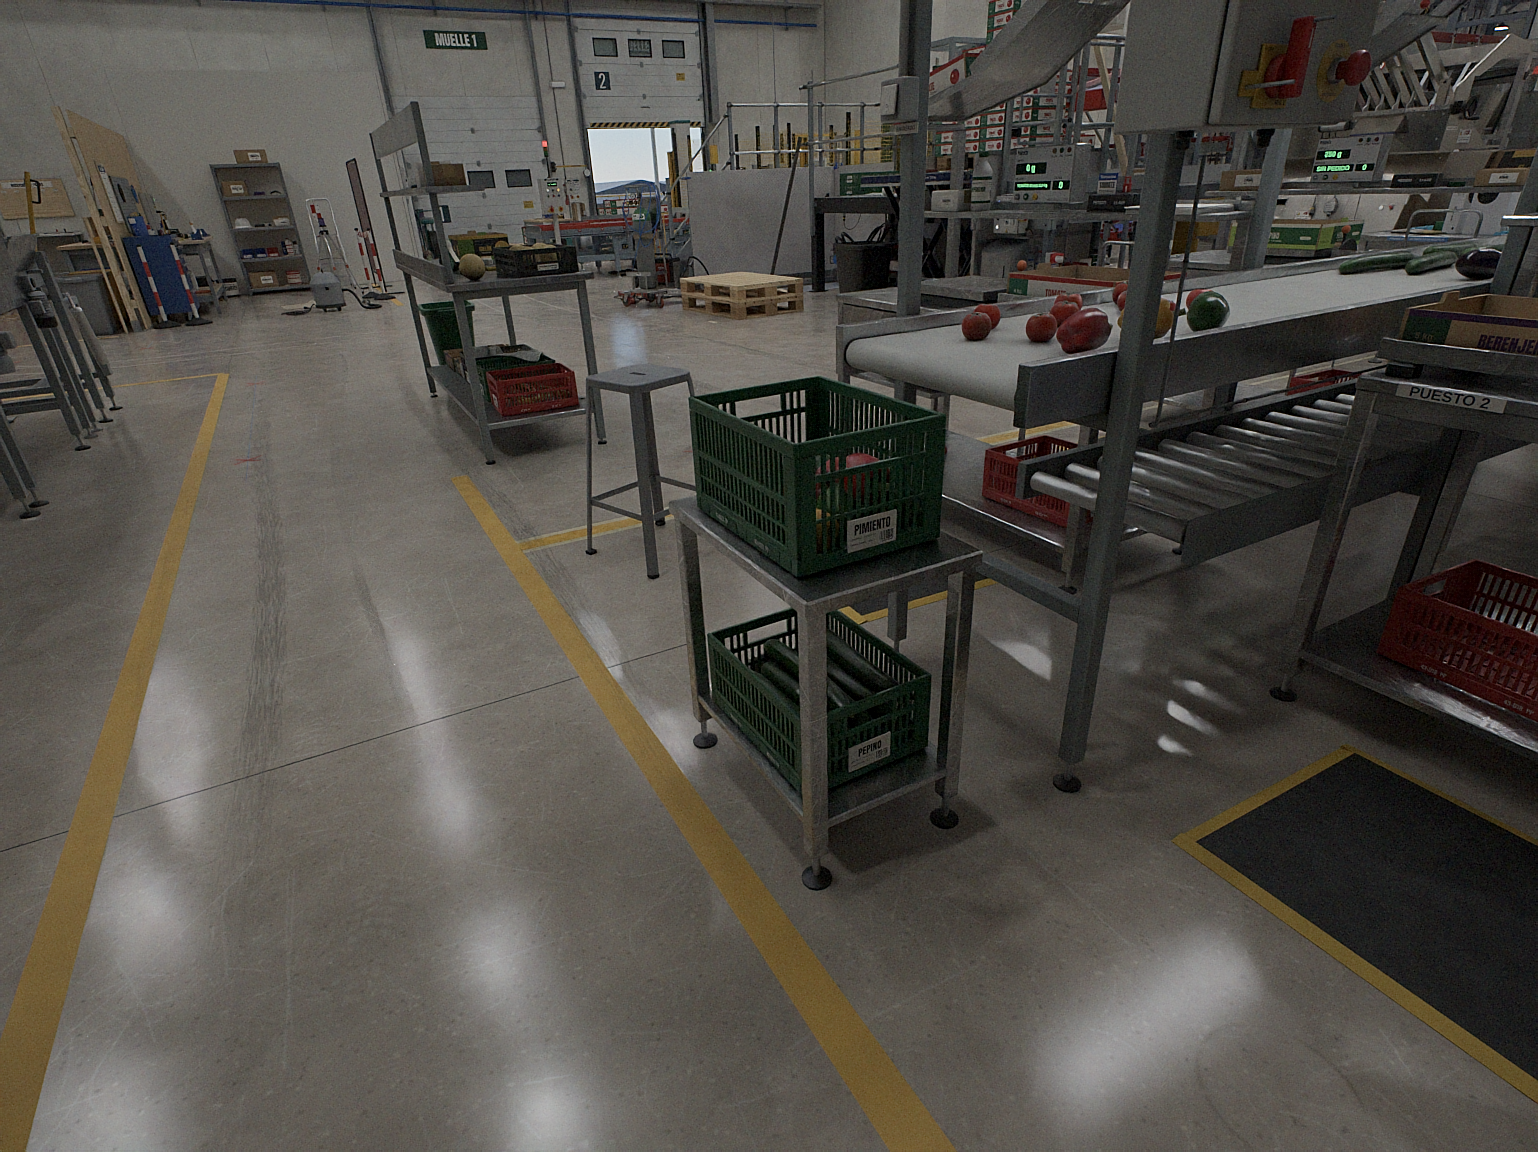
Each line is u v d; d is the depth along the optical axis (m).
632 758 1.929
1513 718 1.684
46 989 1.421
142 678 2.357
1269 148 2.244
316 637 2.536
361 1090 1.236
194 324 9.525
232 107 11.881
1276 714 1.976
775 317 8.163
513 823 1.747
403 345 7.584
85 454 4.600
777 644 1.821
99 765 1.993
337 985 1.404
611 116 18.094
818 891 1.544
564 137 17.870
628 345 7.060
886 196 8.329
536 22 16.826
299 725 2.111
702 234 10.381
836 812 1.520
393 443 4.530
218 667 2.396
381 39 15.715
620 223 12.292
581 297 4.003
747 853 1.640
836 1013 1.316
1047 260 6.759
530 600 2.703
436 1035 1.312
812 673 1.338
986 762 1.861
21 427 5.263
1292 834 1.611
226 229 12.369
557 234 11.704
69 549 3.297
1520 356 1.487
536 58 17.063
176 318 10.269
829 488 1.457
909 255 1.781
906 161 1.712
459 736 2.038
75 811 1.843
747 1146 1.140
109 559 3.183
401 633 2.536
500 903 1.551
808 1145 1.138
